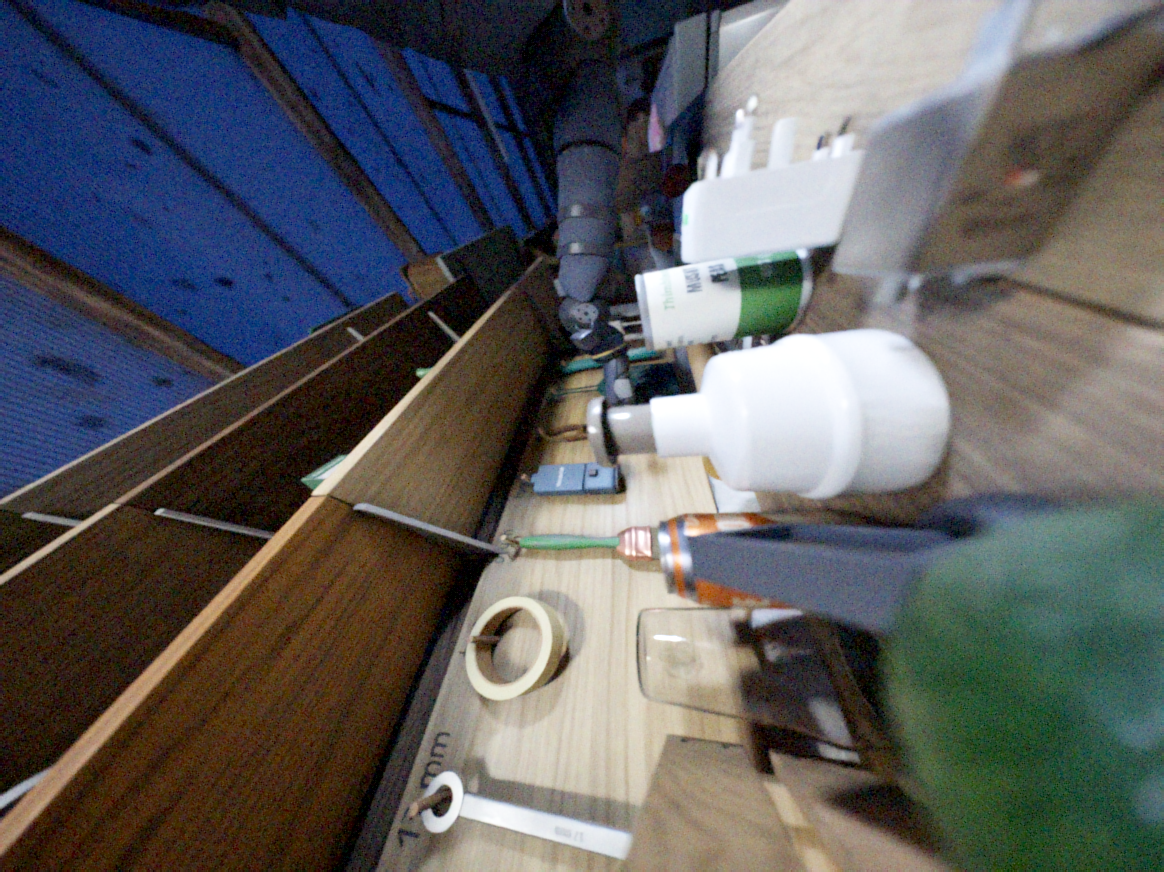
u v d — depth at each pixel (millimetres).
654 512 421
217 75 1075
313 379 550
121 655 328
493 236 1455
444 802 254
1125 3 63
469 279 1197
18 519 426
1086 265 74
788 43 182
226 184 1040
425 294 1263
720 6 2633
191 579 382
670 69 746
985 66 65
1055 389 83
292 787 222
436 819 234
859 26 130
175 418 576
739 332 226
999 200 75
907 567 65
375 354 681
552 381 769
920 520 111
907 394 116
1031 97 63
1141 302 66
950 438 115
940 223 80
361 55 1735
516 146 3991
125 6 864
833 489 138
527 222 3674
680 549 167
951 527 98
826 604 76
